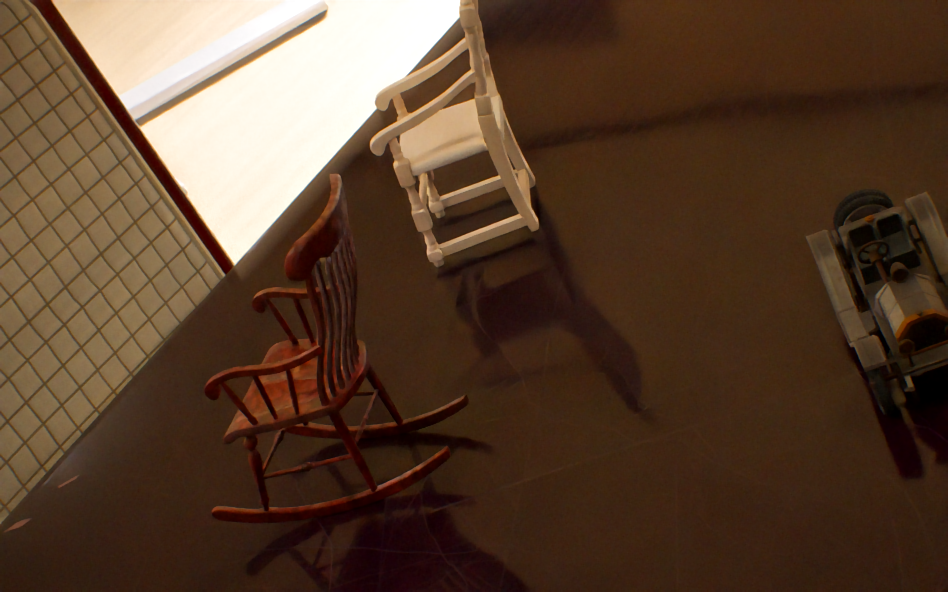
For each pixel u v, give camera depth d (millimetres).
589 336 539
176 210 946
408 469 516
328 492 523
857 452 441
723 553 428
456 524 483
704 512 445
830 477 437
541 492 480
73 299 889
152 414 610
